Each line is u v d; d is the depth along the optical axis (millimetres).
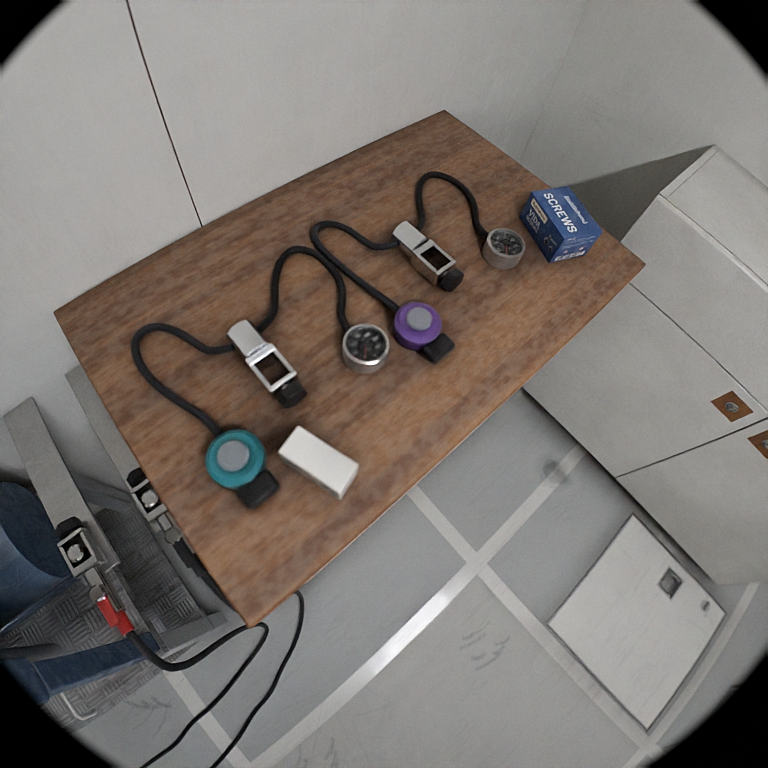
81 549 529
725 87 779
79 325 571
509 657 1161
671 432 1049
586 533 1340
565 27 922
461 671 1136
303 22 520
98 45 379
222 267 635
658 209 762
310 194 718
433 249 655
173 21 414
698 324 828
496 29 779
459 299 648
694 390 924
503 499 1369
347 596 1203
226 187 649
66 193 476
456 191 754
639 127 994
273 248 660
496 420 1490
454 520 1326
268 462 514
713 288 760
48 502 589
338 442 533
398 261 670
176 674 1065
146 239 615
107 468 993
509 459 1431
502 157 811
